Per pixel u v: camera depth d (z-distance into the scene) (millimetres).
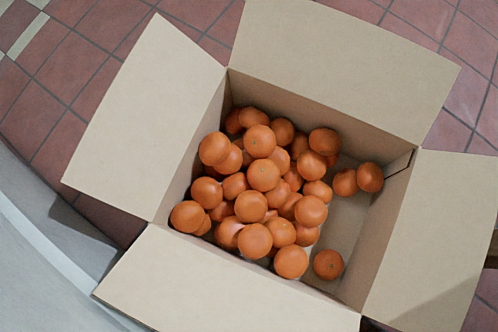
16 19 733
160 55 411
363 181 520
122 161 397
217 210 538
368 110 440
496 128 621
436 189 398
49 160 633
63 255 360
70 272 347
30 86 677
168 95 426
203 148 488
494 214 327
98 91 665
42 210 461
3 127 656
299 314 371
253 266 478
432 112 411
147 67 402
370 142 504
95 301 335
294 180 552
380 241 448
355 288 460
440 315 322
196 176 563
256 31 437
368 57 407
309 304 387
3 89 680
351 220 579
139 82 398
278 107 536
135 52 389
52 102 664
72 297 299
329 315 379
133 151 404
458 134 620
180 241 415
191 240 454
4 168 494
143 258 378
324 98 452
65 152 636
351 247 567
